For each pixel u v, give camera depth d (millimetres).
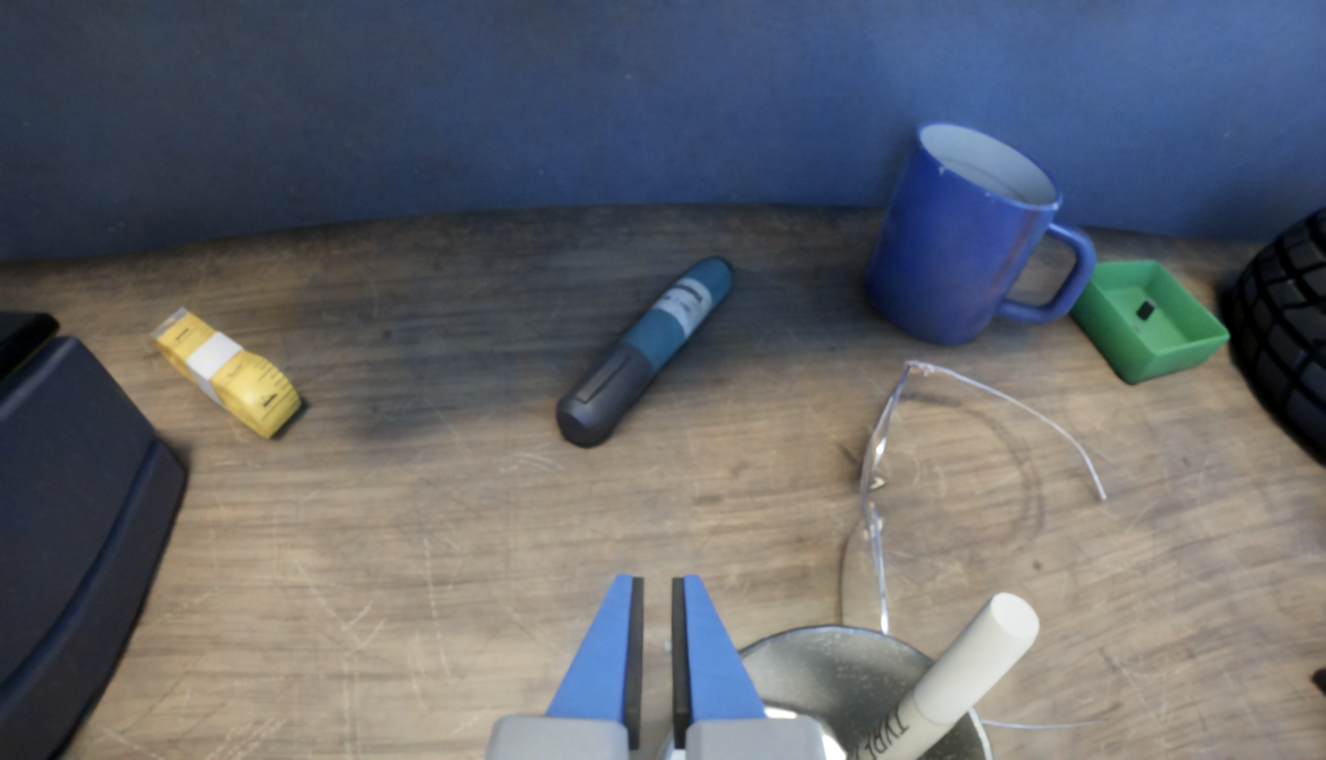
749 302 310
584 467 237
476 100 293
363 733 163
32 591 134
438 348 269
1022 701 187
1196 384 316
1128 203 421
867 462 208
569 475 234
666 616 202
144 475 179
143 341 253
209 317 268
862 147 356
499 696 178
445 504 220
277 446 226
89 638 149
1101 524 240
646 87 306
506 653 187
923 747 113
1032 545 231
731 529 226
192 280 284
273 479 216
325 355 260
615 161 339
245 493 210
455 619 193
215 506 204
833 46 300
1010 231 241
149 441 182
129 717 151
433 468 229
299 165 295
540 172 335
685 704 76
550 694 180
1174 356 294
